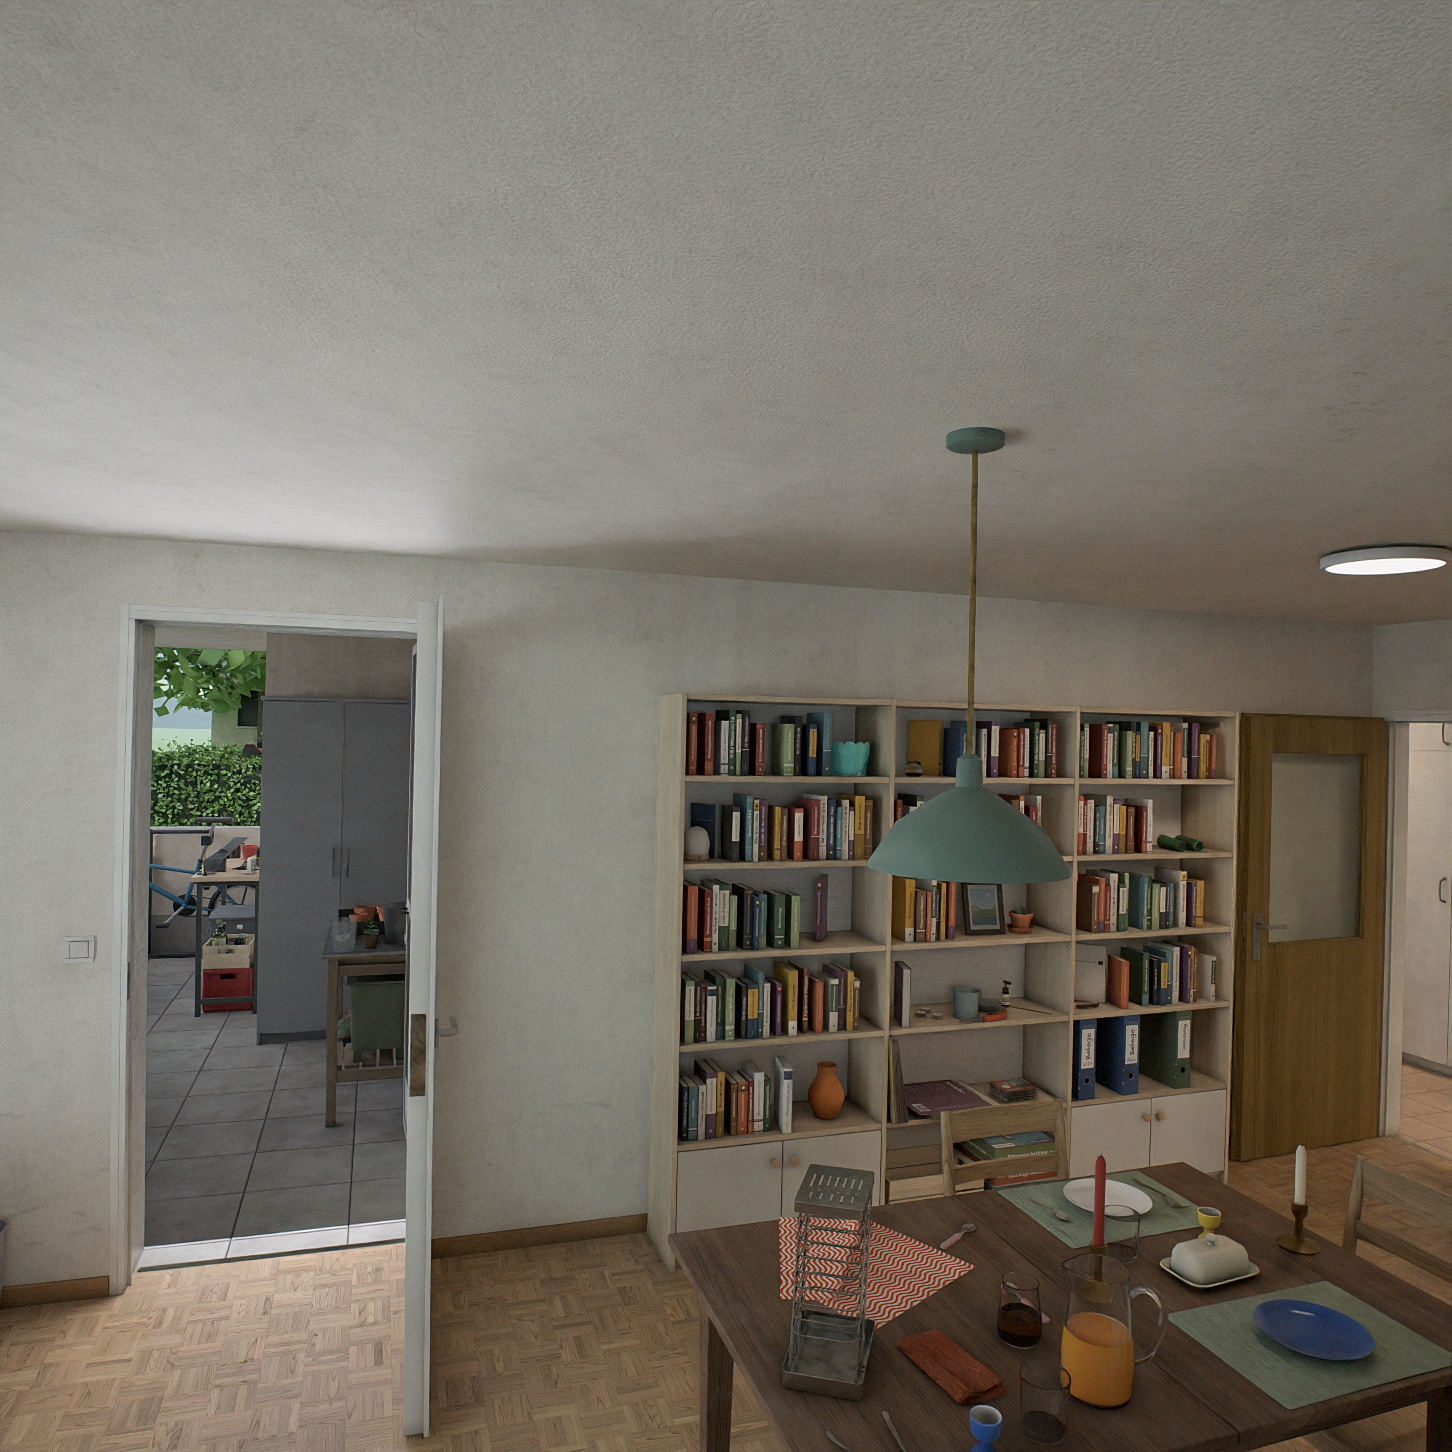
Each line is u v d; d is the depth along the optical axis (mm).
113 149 1033
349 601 3492
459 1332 3127
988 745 3961
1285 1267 2142
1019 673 4314
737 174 1068
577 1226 3720
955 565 3496
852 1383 1689
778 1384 1731
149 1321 3122
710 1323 2163
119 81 920
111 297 1403
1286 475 2211
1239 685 4680
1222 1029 4283
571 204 1137
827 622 4041
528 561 3609
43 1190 3202
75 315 1467
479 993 3626
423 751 2659
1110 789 4428
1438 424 1826
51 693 3214
